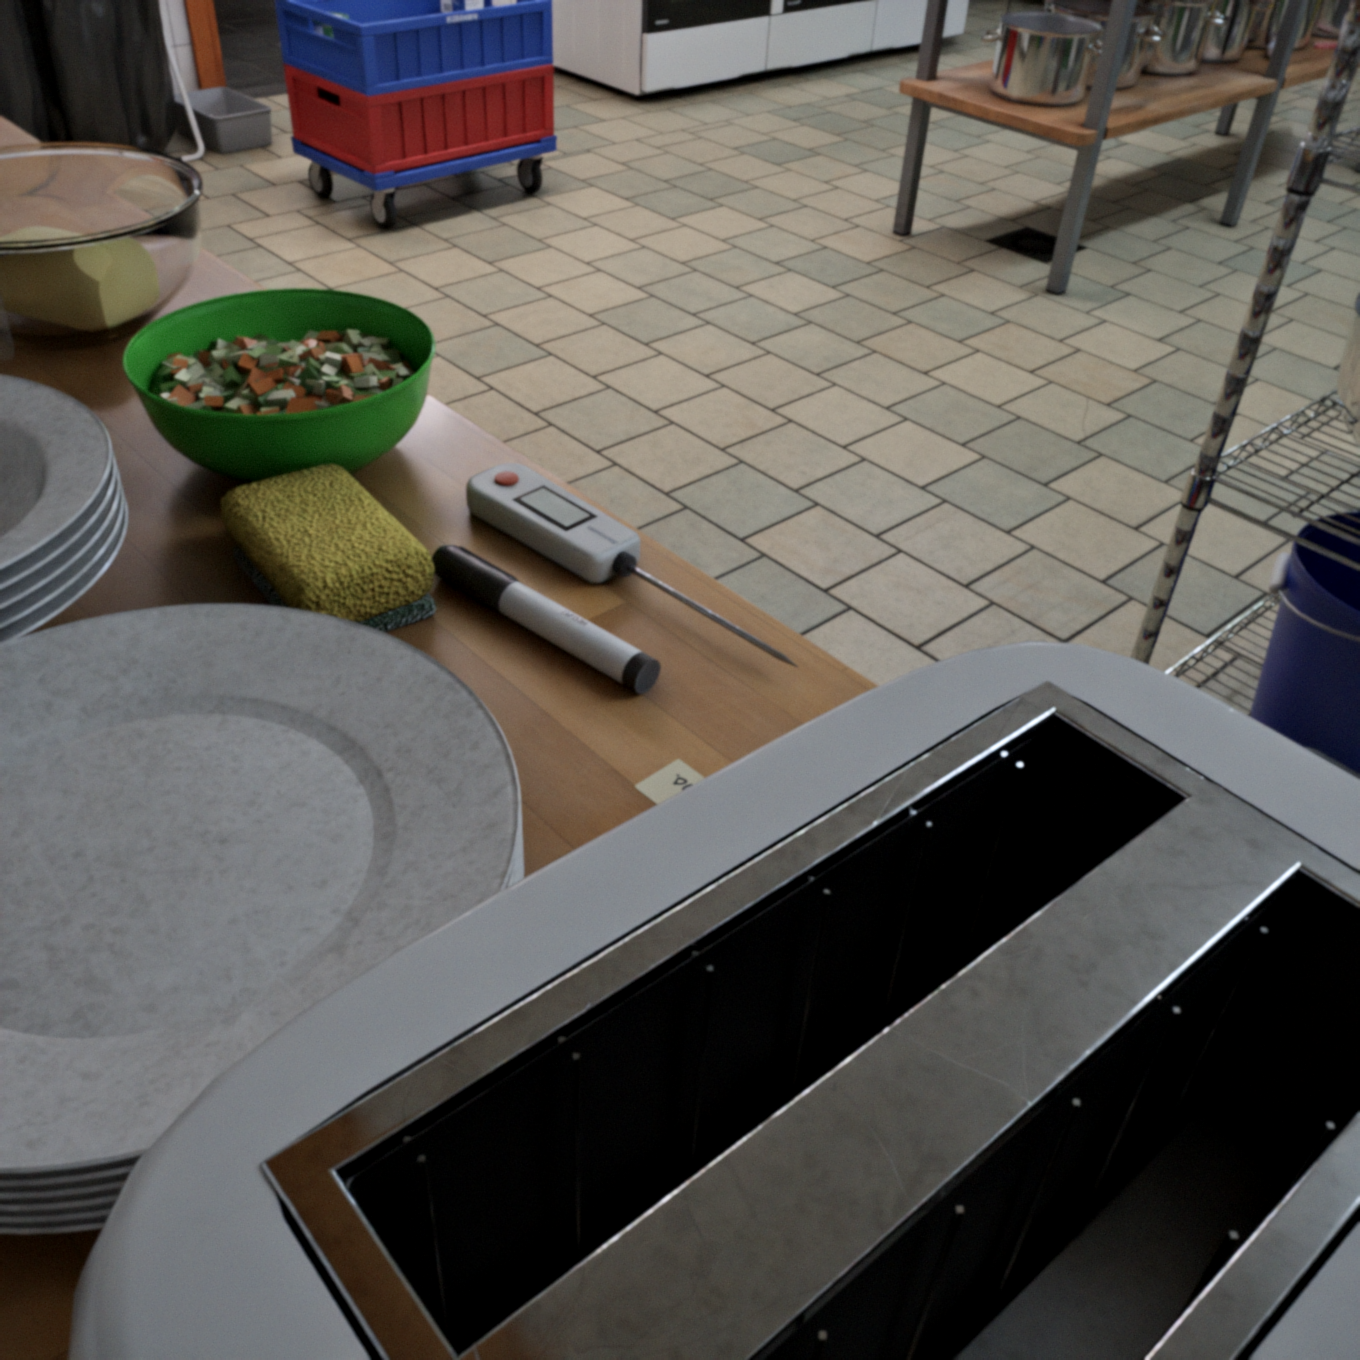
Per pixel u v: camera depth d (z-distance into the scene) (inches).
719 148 163.58
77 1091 13.85
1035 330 122.17
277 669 19.72
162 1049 14.48
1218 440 56.71
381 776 18.22
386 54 124.22
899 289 128.72
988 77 133.22
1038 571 88.87
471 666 22.73
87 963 15.55
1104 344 120.32
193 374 26.91
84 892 16.42
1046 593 86.76
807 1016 10.15
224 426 24.72
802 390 109.56
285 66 133.11
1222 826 9.59
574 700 22.12
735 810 9.53
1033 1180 8.73
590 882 8.91
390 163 129.87
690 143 164.70
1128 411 109.31
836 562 88.56
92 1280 6.75
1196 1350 6.54
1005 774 10.58
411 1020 7.94
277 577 22.64
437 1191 7.95
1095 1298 9.56
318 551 22.60
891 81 194.94
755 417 105.20
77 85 138.28
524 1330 6.46
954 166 162.26
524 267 128.62
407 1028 7.89
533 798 20.18
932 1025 8.05
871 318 122.57
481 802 17.39
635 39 173.53
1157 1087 10.02
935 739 10.27
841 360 114.73
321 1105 7.44
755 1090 10.50
